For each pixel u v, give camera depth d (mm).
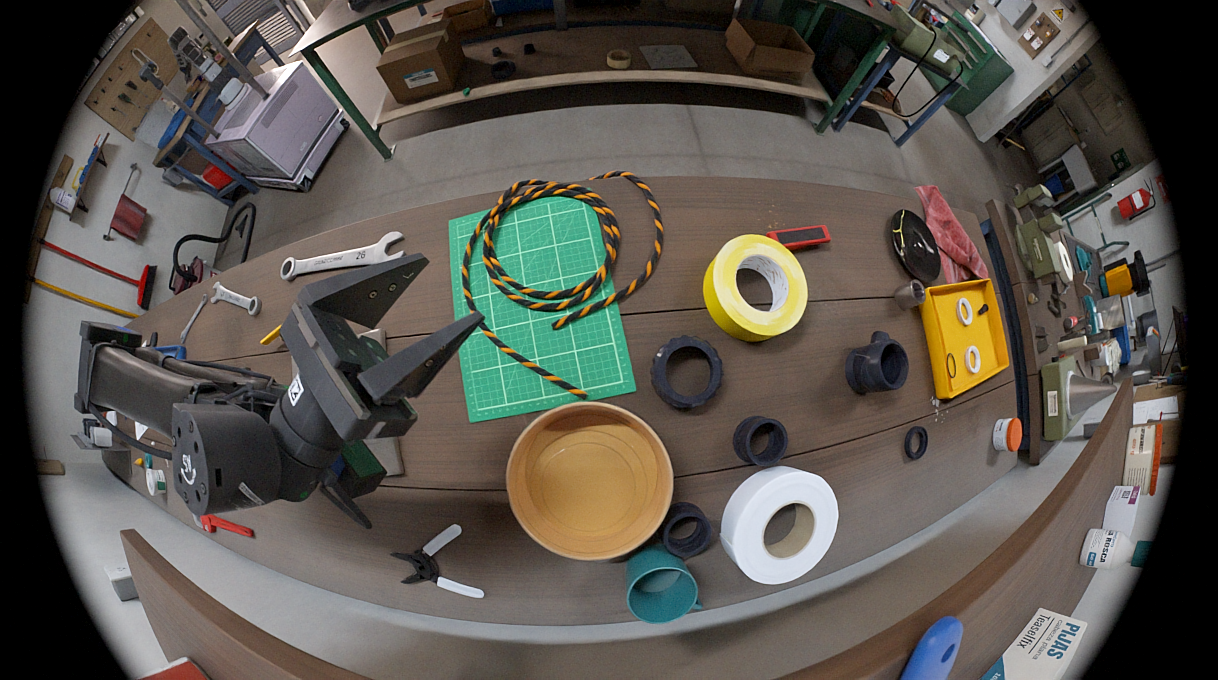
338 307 196
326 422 174
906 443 426
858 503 417
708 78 1323
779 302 437
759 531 365
